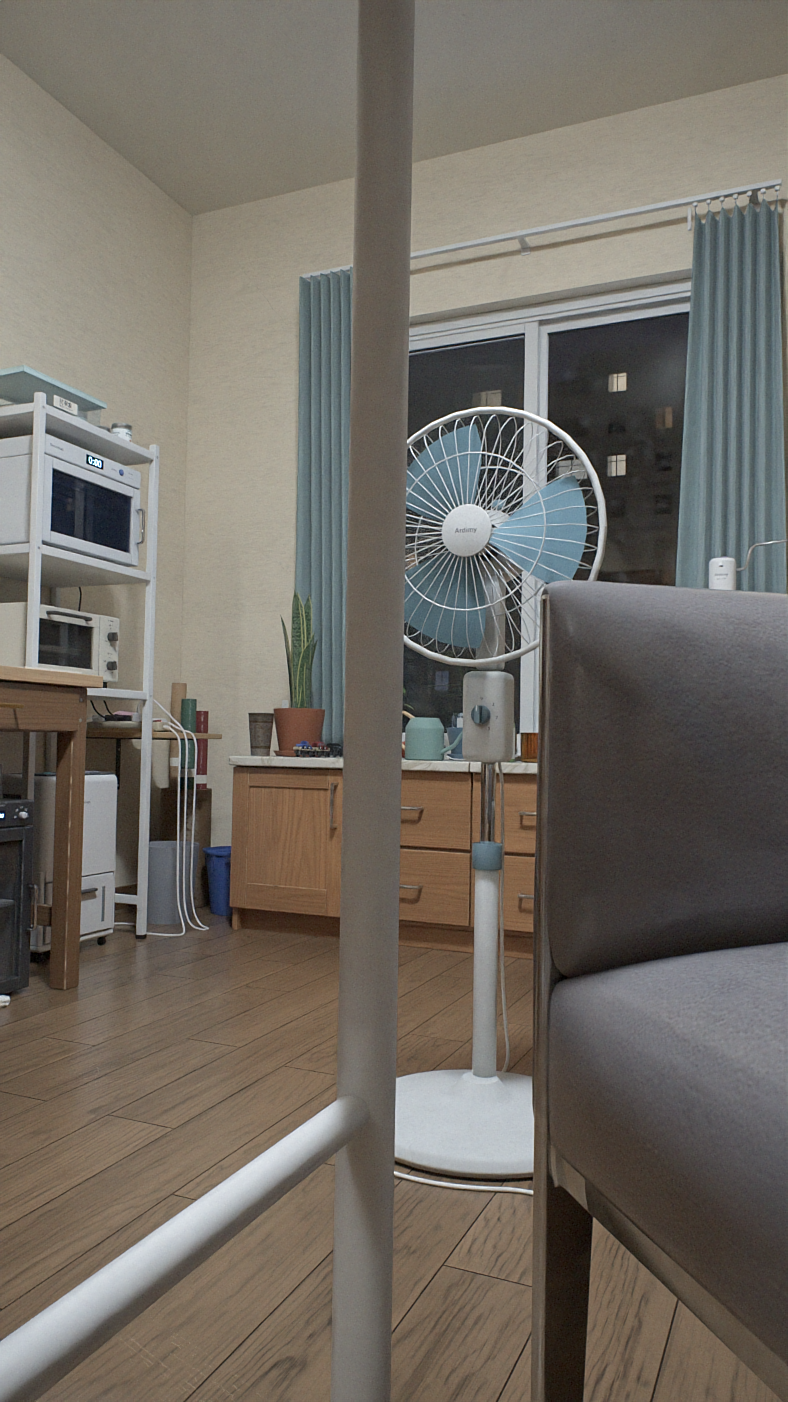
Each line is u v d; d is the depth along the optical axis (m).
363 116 0.268
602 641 0.719
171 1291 1.060
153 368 3.612
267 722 3.106
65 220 3.191
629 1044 0.613
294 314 3.633
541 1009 0.732
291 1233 1.190
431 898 2.815
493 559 1.555
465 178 3.380
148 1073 1.751
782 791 0.687
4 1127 1.497
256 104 3.159
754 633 0.728
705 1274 0.526
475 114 3.190
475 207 3.360
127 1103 1.605
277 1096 1.649
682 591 0.756
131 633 3.499
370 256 0.264
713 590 0.770
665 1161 0.558
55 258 3.150
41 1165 1.366
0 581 2.941
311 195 3.625
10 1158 1.387
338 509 3.429
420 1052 1.898
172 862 3.167
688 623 0.726
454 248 3.283
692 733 0.699
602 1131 0.628
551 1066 0.712
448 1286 1.079
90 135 3.299
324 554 3.429
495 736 1.533
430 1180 1.328
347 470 3.404
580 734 0.716
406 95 0.268
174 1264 0.178
